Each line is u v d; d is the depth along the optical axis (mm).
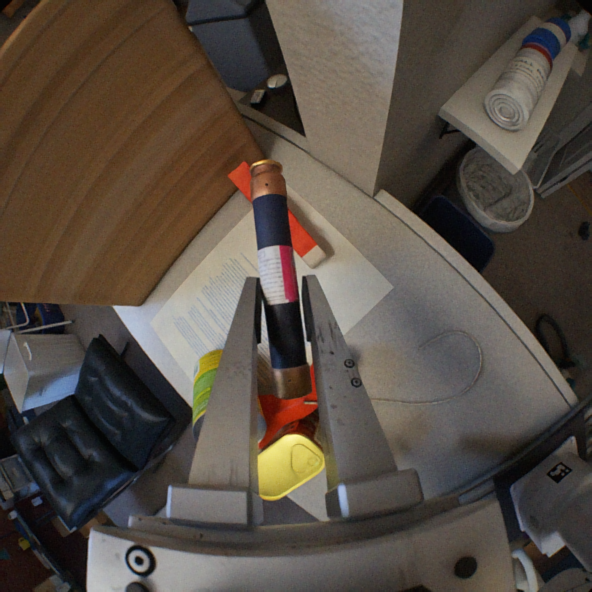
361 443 73
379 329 318
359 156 257
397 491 58
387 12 80
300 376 126
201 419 227
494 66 232
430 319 306
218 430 76
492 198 978
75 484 807
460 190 796
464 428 289
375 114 175
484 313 291
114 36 93
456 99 247
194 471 65
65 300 240
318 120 245
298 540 55
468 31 127
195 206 320
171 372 371
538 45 159
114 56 107
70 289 239
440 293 305
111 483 929
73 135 132
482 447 281
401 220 319
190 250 372
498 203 914
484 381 287
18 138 95
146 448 1049
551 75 206
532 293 1039
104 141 159
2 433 1480
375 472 66
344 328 326
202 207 333
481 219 773
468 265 298
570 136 725
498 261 1086
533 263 1040
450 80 200
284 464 254
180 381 368
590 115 527
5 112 73
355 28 104
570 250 981
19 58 55
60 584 771
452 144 633
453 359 298
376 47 110
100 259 252
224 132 255
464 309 297
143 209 254
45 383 1160
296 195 344
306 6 103
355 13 92
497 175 855
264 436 282
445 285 304
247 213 357
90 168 167
